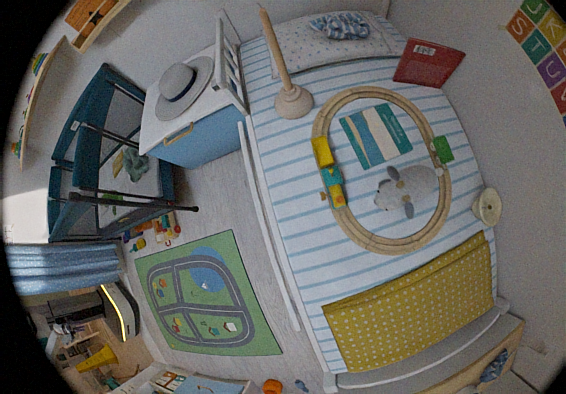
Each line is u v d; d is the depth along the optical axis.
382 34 0.479
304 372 0.795
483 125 0.424
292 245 0.501
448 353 0.336
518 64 0.179
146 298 0.943
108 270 0.742
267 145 0.541
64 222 0.303
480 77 0.344
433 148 0.467
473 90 0.402
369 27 0.454
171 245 0.965
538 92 0.157
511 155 0.337
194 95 0.544
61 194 0.492
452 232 0.456
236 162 0.973
